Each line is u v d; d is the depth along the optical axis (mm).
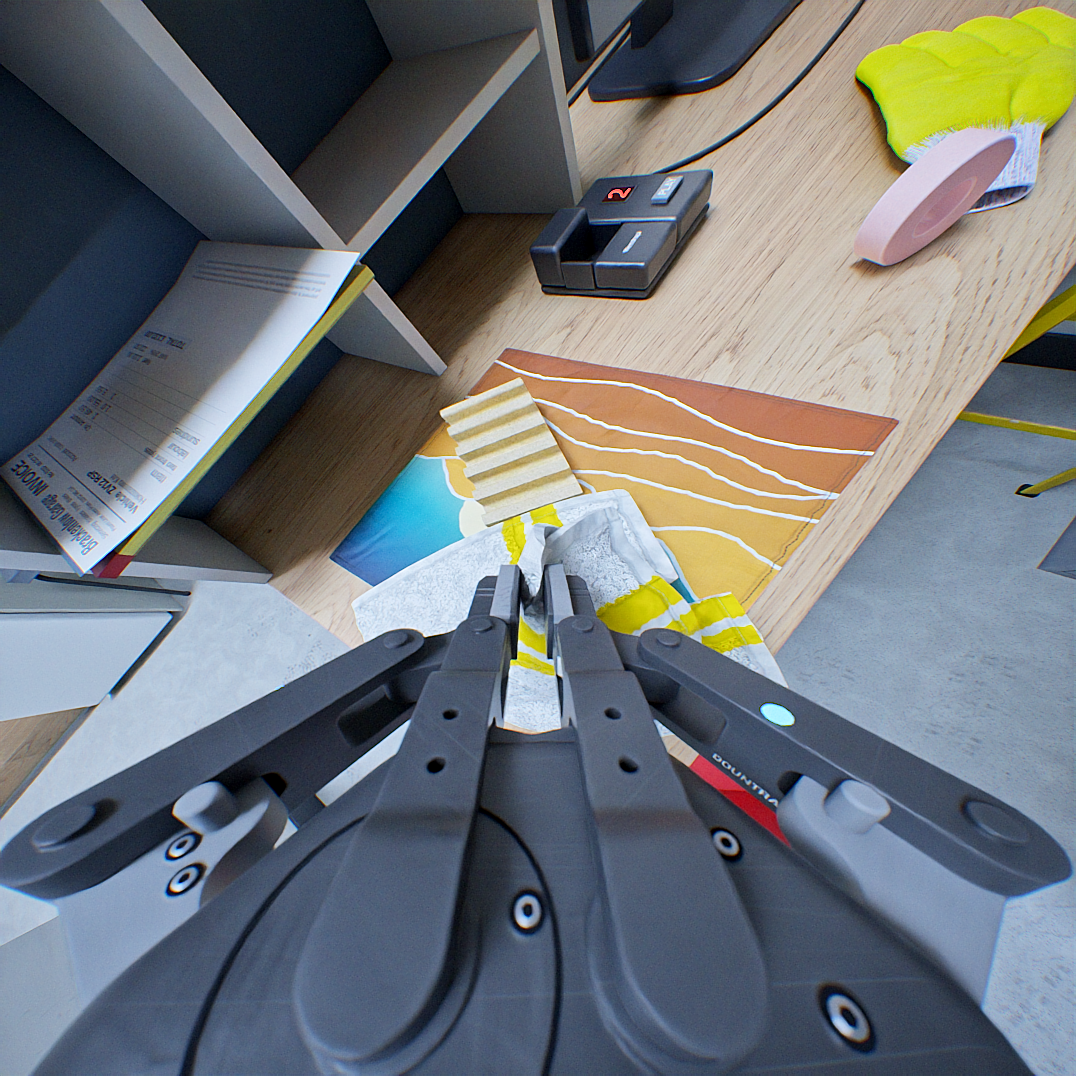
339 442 382
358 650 76
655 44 397
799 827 51
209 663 1363
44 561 222
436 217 413
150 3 220
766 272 286
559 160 331
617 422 286
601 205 314
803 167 304
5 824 1448
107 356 291
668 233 284
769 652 202
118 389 270
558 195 363
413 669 77
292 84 280
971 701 712
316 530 355
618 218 304
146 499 214
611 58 414
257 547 373
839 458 231
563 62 417
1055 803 643
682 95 376
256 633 1335
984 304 232
